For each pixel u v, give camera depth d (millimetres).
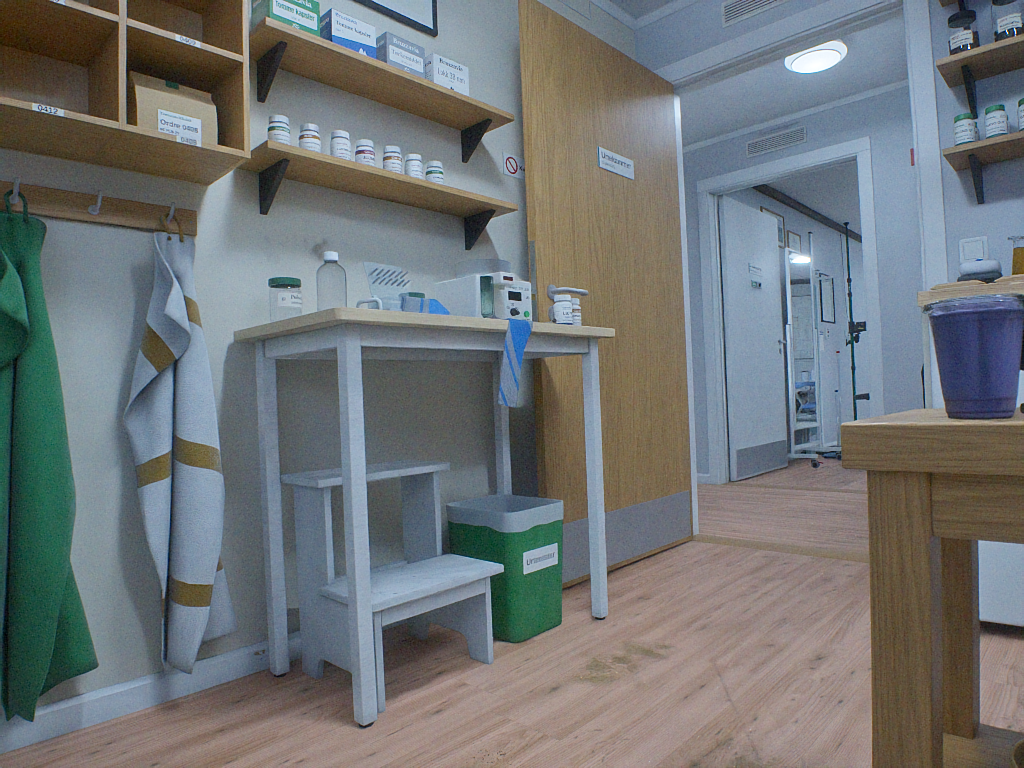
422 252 2071
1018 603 1578
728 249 4615
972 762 790
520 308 2026
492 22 2334
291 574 1715
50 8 1166
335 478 1520
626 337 2539
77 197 1365
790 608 1940
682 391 2841
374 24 1958
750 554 2598
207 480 1427
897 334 3732
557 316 1871
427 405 2067
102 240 1413
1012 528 612
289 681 1566
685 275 2989
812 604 1965
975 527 633
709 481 4566
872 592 692
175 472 1418
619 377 2496
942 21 2167
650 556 2643
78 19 1209
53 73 1340
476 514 1827
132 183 1460
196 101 1404
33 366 1212
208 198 1586
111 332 1422
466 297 1923
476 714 1372
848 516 3238
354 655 1332
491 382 2275
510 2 2407
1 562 1177
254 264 1669
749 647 1663
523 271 2412
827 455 5794
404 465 1737
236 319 1631
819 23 2440
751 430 4794
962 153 1990
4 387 1194
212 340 1585
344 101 1876
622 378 2511
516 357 1612
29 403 1204
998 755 800
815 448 5747
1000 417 640
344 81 1819
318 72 1760
